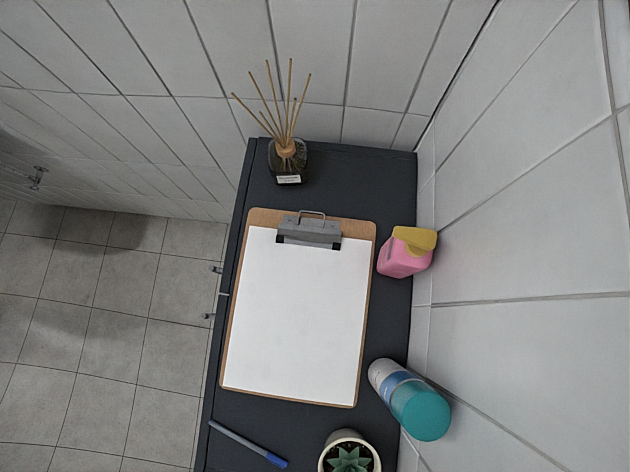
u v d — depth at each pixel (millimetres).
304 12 337
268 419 475
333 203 561
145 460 1166
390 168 577
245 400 482
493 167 289
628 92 153
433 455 335
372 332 507
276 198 565
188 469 1158
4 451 1181
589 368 156
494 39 300
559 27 206
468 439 266
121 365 1259
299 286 522
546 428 179
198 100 526
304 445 465
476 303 299
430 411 279
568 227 182
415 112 497
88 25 378
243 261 533
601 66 170
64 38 404
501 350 240
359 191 566
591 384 153
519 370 213
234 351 498
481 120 321
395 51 379
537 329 200
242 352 497
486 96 312
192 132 640
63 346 1278
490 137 299
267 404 481
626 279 142
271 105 526
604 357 148
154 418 1206
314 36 371
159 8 345
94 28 382
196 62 433
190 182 939
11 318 1310
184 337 1289
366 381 488
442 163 444
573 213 179
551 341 185
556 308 185
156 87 496
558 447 169
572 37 193
